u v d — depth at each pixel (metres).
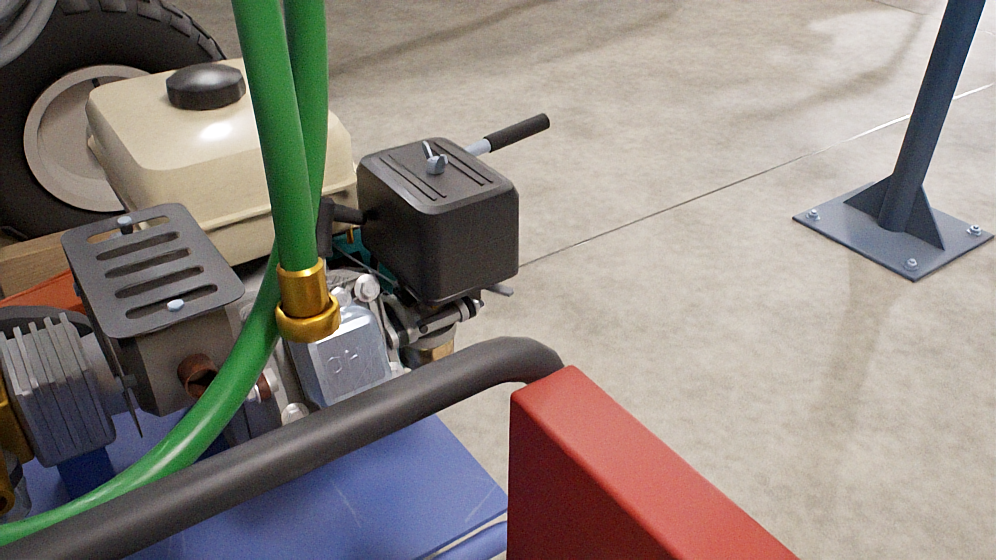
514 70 2.046
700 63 2.098
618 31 2.308
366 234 0.637
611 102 1.880
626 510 0.368
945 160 1.645
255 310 0.435
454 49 2.171
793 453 0.984
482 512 0.714
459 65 2.072
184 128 0.611
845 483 0.946
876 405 1.054
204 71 0.650
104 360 0.671
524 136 1.342
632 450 0.395
